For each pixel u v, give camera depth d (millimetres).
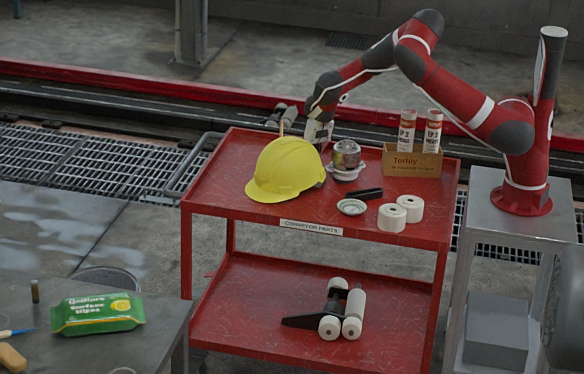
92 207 4404
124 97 5508
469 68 6376
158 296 2295
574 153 5182
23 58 6060
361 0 6825
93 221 4292
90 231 4212
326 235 4301
